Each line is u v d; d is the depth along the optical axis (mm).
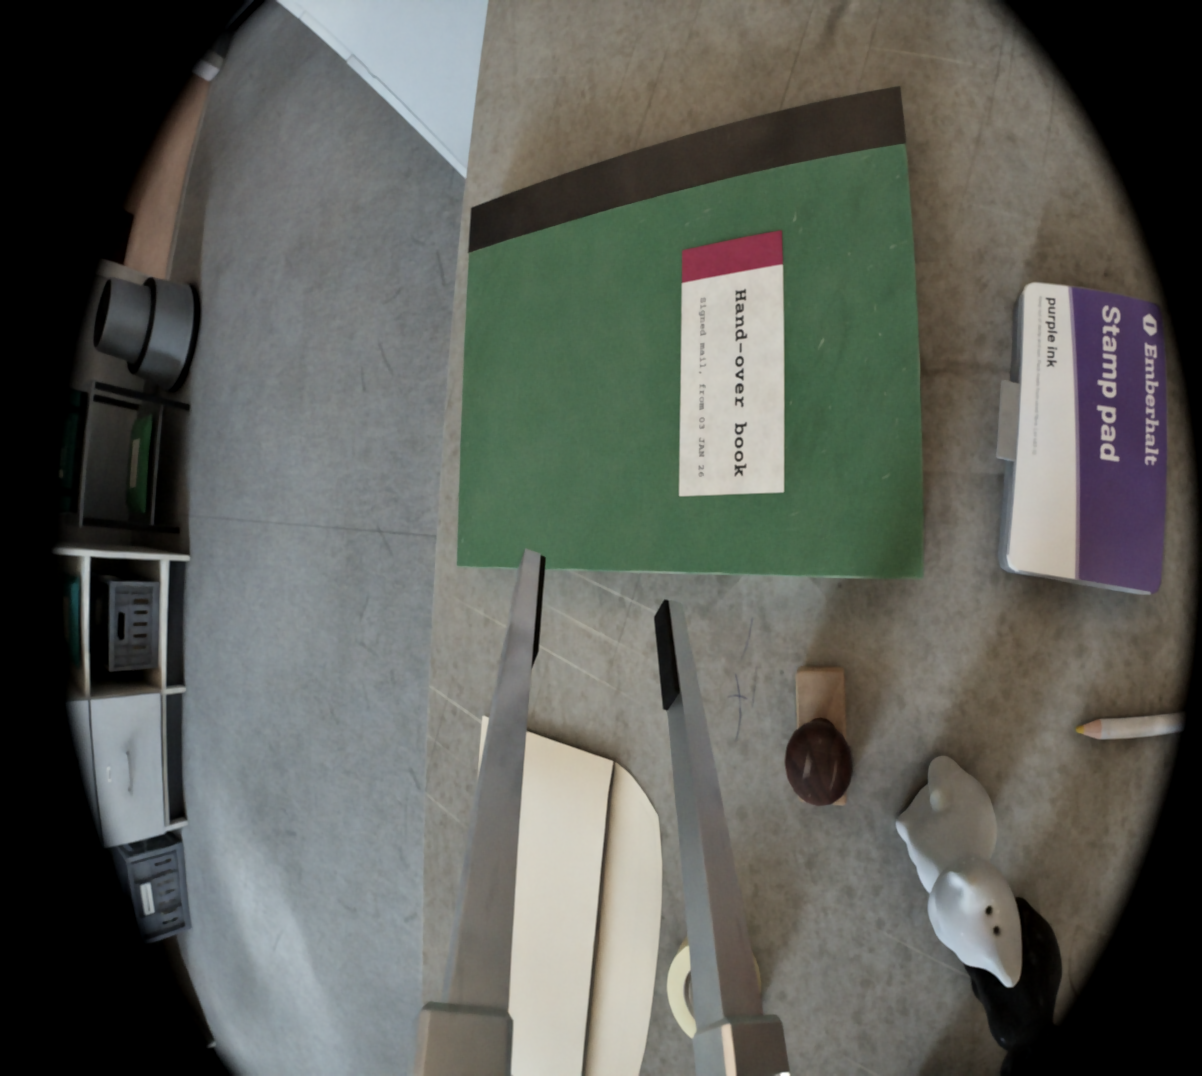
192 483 2046
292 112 1880
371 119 1646
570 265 333
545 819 345
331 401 1643
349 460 1590
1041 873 234
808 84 298
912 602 267
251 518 1822
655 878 319
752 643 301
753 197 285
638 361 311
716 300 292
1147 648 218
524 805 353
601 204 325
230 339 1960
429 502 1440
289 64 1936
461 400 399
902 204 252
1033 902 234
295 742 1665
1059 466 226
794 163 276
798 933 283
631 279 315
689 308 298
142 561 2046
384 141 1607
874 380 256
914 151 272
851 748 277
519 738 125
